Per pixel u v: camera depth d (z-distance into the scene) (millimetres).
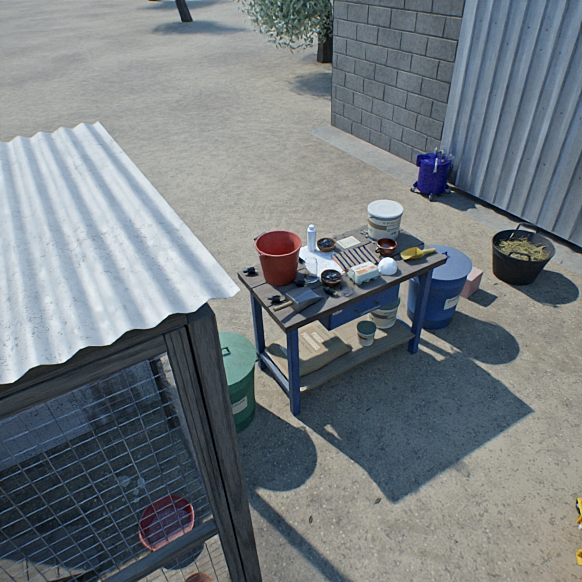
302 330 2951
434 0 4526
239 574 1656
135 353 883
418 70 5000
